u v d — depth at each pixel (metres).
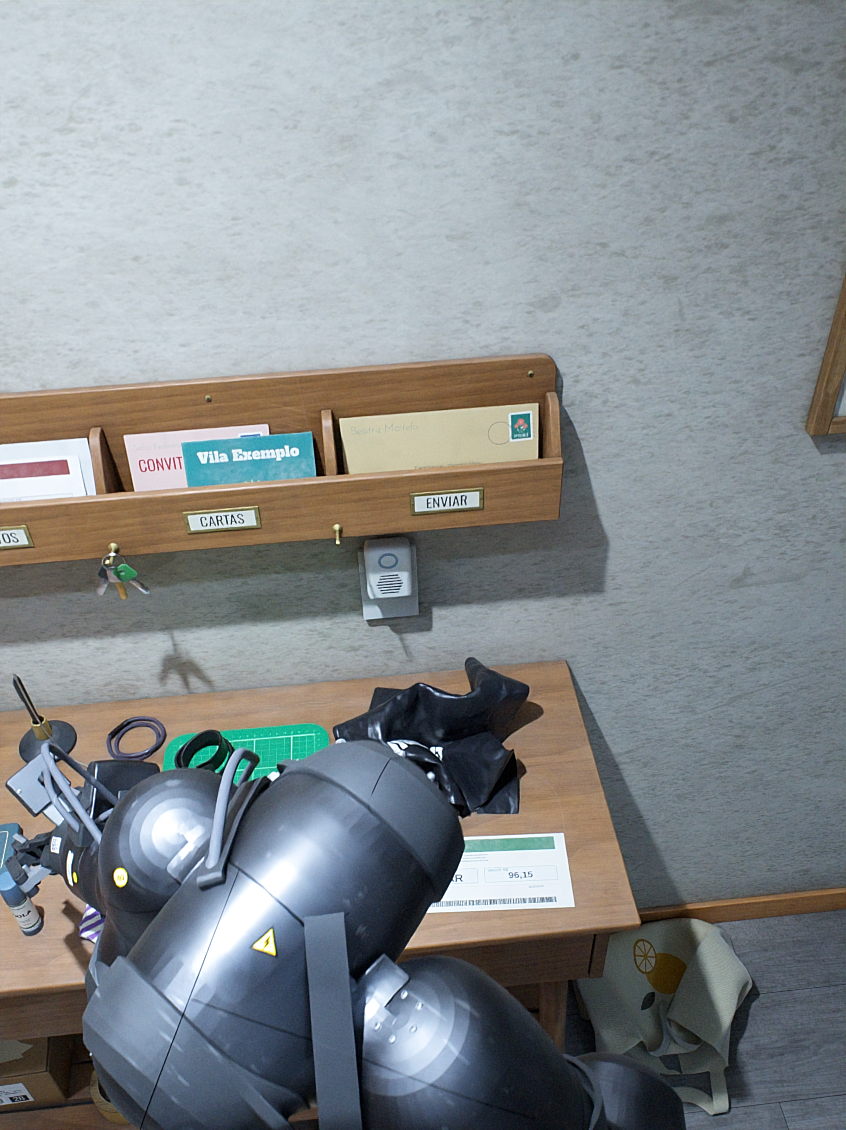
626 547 1.311
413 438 1.141
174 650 1.355
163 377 1.083
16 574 1.242
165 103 0.902
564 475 1.223
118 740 1.343
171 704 1.395
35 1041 1.491
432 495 1.125
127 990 0.456
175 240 0.986
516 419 1.141
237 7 0.858
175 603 1.299
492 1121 0.447
